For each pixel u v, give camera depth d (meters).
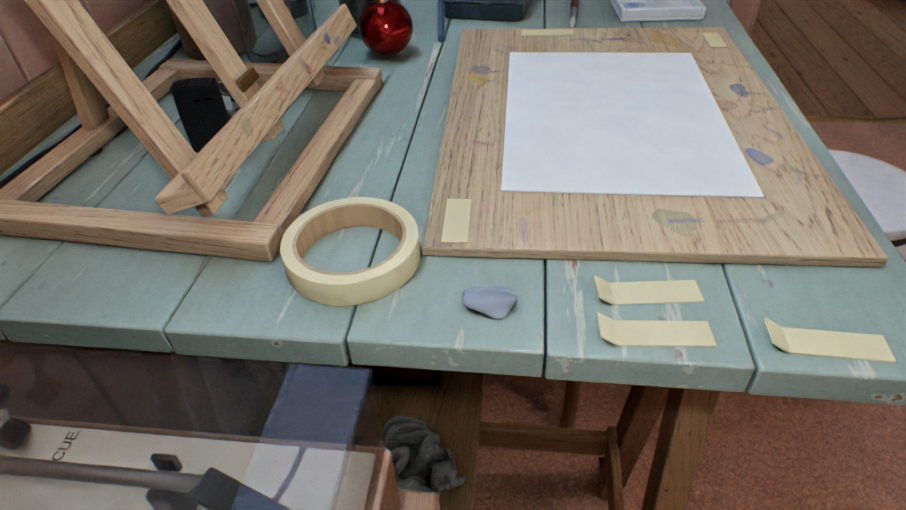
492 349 0.358
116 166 0.533
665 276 0.400
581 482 1.117
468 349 0.360
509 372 0.370
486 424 0.956
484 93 0.596
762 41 2.649
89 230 0.438
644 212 0.439
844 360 0.342
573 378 0.365
